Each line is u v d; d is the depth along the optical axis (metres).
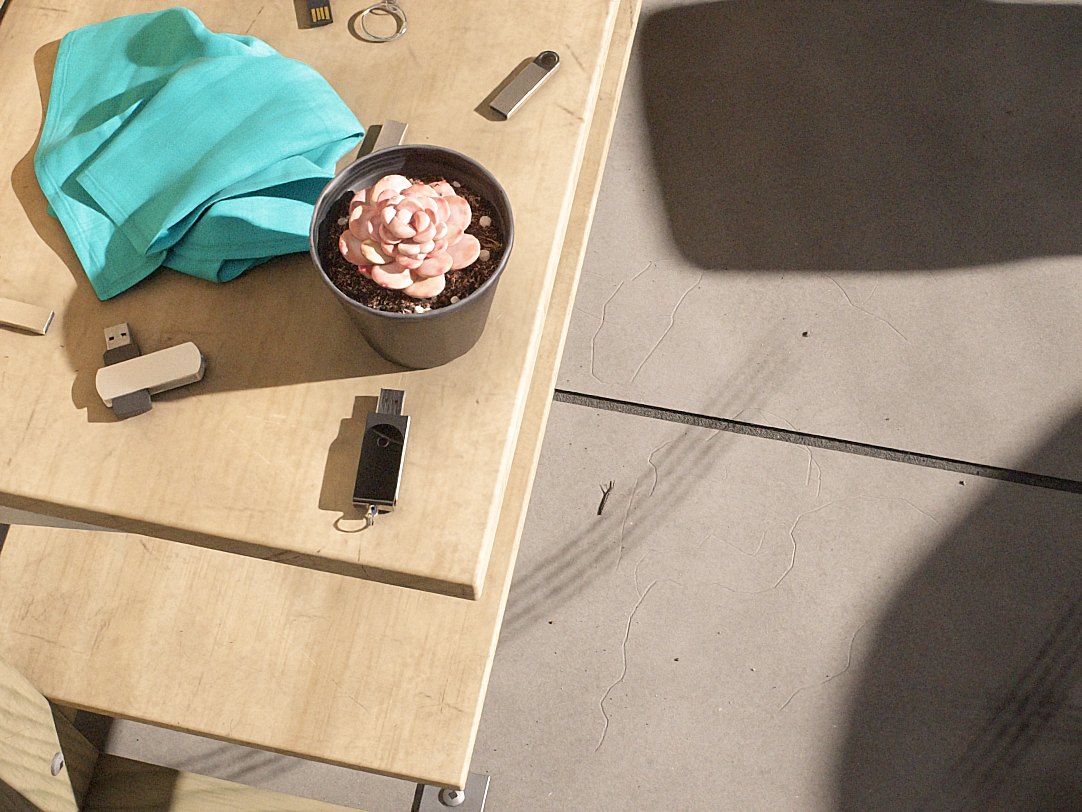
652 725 1.337
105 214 0.816
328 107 0.815
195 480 0.759
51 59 0.867
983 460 1.439
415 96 0.854
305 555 0.746
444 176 0.759
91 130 0.820
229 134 0.810
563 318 1.275
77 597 1.175
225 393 0.778
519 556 1.402
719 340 1.493
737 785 1.315
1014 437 1.449
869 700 1.344
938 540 1.407
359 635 1.163
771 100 1.610
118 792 1.267
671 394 1.469
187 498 0.755
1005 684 1.349
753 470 1.437
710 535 1.410
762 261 1.529
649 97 1.612
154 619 1.168
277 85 0.816
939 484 1.430
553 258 0.812
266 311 0.798
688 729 1.336
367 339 0.772
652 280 1.520
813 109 1.606
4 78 0.862
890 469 1.436
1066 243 1.538
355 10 0.879
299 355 0.787
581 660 1.362
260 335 0.792
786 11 1.660
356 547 0.744
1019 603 1.381
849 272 1.524
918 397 1.467
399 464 0.751
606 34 0.873
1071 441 1.447
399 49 0.867
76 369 0.784
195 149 0.813
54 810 1.192
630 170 1.574
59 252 0.813
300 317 0.796
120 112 0.848
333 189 0.742
